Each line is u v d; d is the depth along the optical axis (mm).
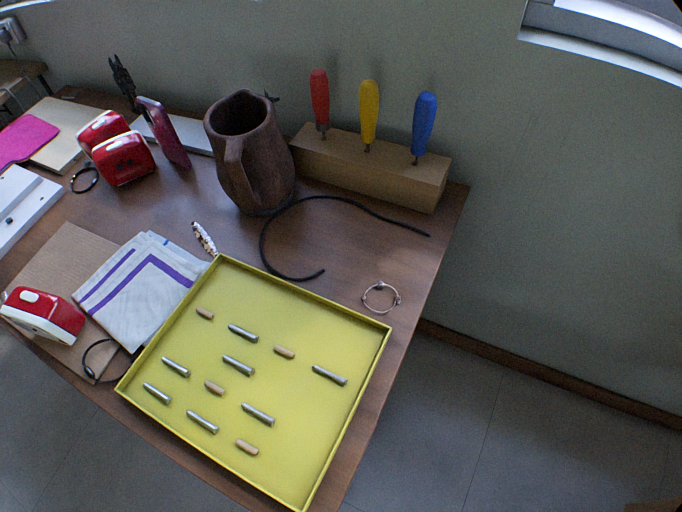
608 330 810
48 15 803
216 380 481
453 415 1111
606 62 409
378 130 672
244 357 497
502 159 599
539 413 1091
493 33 451
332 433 436
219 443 436
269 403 461
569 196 591
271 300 543
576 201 592
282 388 470
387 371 477
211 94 796
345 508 989
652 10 421
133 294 554
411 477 1023
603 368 943
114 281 570
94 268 598
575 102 469
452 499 981
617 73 412
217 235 624
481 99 534
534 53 446
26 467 1068
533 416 1088
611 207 566
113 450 1104
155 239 623
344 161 611
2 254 633
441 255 572
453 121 586
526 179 607
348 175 634
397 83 577
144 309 538
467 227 768
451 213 617
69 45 872
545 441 1043
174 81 814
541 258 737
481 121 563
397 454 1061
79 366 500
